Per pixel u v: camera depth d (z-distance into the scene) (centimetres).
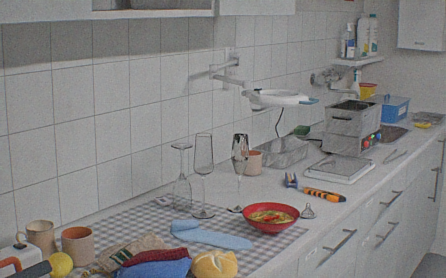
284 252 138.4
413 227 268.4
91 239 127.4
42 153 142.3
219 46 204.9
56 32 140.4
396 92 330.6
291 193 182.5
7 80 129.7
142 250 126.1
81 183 155.8
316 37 276.6
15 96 132.5
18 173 136.4
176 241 143.5
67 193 151.7
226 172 204.4
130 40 164.6
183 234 146.2
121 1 156.2
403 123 294.7
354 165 204.9
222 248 140.2
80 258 125.8
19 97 133.5
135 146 173.4
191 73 192.8
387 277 238.4
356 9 321.8
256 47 227.8
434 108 318.9
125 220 156.9
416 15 303.2
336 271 175.6
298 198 177.9
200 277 122.4
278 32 242.0
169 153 188.7
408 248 266.6
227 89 213.7
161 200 170.6
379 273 224.6
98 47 154.0
